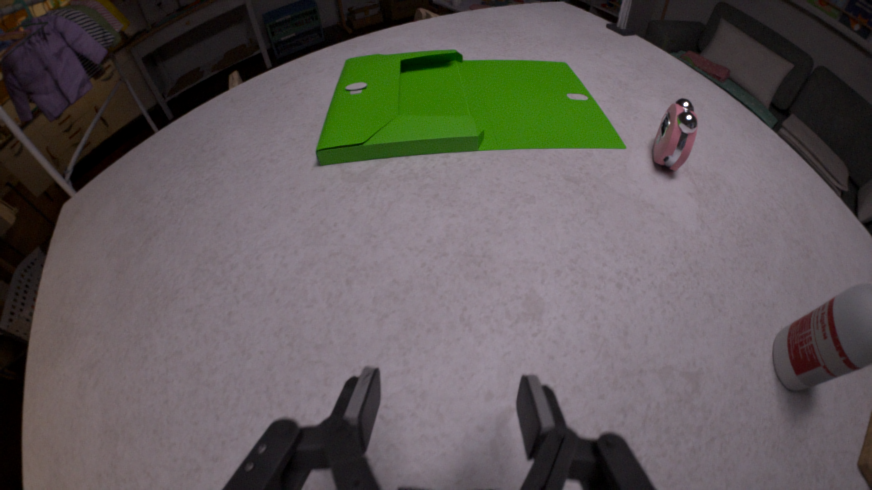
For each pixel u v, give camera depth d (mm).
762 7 1109
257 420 216
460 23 635
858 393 155
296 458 93
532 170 360
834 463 126
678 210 324
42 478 125
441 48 551
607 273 284
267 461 79
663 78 515
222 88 2223
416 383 238
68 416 180
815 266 264
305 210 338
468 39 576
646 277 279
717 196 336
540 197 337
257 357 247
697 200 332
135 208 362
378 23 2697
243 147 413
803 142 920
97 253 316
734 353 224
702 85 520
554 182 349
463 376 240
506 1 1501
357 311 273
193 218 341
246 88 525
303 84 503
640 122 419
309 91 485
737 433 181
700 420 196
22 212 1677
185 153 424
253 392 229
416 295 280
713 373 218
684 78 528
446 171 361
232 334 259
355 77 441
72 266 304
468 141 366
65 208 388
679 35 1369
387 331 262
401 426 219
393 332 262
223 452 196
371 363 247
